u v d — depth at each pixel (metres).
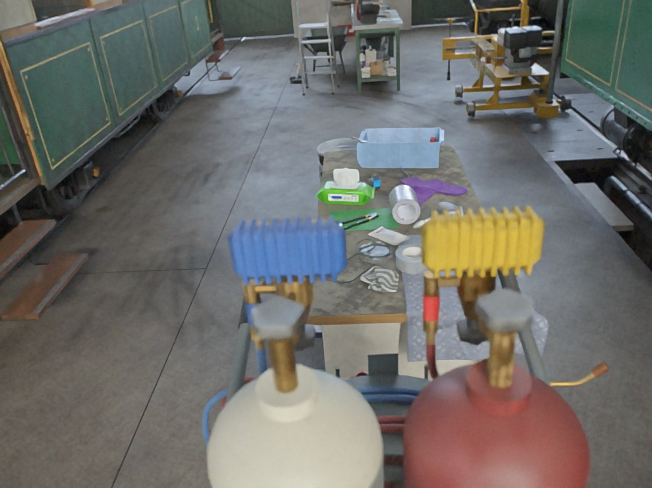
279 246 0.736
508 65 6.124
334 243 0.731
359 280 2.022
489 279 0.755
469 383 0.671
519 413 0.654
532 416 0.653
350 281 2.011
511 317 0.601
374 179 2.682
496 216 0.712
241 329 1.112
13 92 3.263
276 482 0.637
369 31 7.240
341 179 2.570
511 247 0.724
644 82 3.217
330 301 1.919
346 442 0.668
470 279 0.758
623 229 3.969
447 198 2.573
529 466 0.622
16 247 3.212
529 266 0.734
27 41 3.393
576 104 6.461
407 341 1.880
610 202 4.277
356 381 1.108
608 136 4.528
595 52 3.861
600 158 5.005
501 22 8.915
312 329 0.842
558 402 0.690
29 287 3.299
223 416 0.720
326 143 3.601
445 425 0.670
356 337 1.976
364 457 0.676
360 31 7.244
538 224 0.714
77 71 3.982
